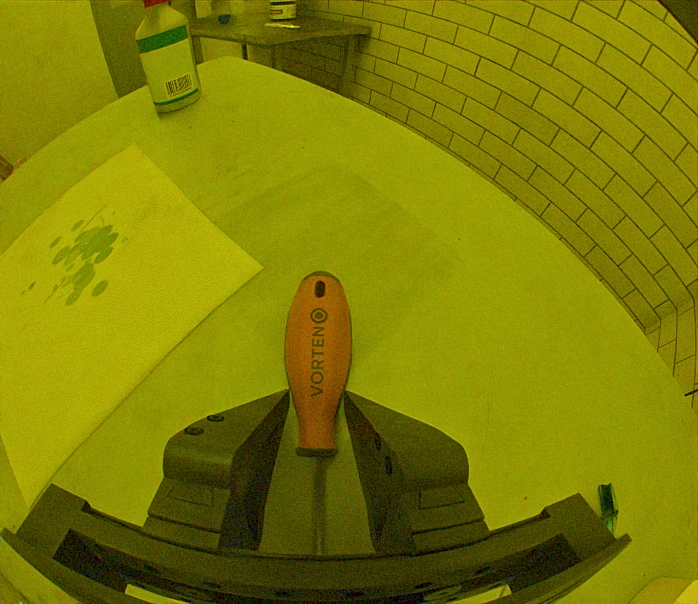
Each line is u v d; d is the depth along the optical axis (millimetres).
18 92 770
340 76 1174
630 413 149
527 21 483
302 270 180
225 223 193
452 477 63
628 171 553
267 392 142
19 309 136
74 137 264
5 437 87
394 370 155
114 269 165
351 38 895
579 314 188
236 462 61
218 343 152
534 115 698
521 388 155
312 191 216
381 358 158
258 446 81
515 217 230
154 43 190
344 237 196
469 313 177
